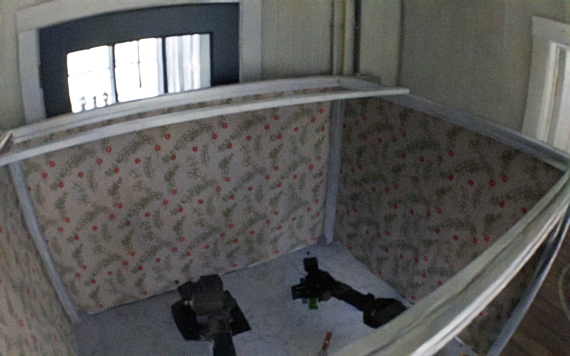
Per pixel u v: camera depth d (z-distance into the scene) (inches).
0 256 23.20
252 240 60.38
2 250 24.35
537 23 39.94
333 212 66.12
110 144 40.83
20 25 33.31
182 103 42.49
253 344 45.63
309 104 55.55
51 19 36.05
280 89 49.50
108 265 46.72
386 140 51.19
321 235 69.68
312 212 65.27
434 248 47.23
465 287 11.87
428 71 66.30
